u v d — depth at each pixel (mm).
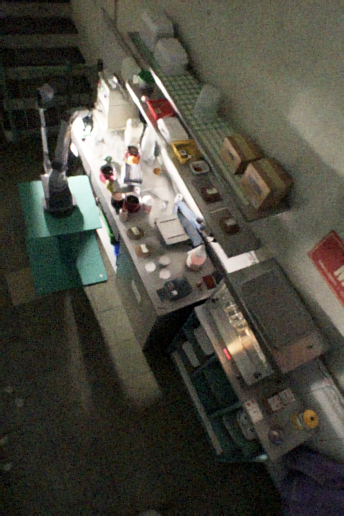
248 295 1638
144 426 2544
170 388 2721
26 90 3566
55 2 3603
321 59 1264
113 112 2661
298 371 1903
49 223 2356
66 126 2006
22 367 2563
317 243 1525
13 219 3170
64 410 2482
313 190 1464
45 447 2344
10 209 3216
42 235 2298
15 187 3351
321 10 1213
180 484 2409
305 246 1595
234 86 1726
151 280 2198
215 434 2361
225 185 1590
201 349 2291
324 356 1685
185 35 1978
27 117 3616
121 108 2662
